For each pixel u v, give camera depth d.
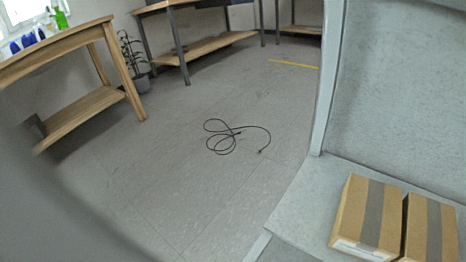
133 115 1.480
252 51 2.491
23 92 1.059
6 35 0.849
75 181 0.949
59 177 0.077
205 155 1.036
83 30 0.837
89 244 0.071
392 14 0.348
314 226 0.477
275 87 1.577
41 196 0.050
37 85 1.148
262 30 2.480
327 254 0.411
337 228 0.387
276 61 2.088
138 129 1.307
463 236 0.326
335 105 0.603
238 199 0.805
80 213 0.071
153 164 1.017
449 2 0.209
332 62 0.453
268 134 1.119
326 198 0.539
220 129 1.202
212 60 2.347
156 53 2.059
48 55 0.727
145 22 1.797
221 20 2.685
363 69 0.479
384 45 0.405
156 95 1.722
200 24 2.409
